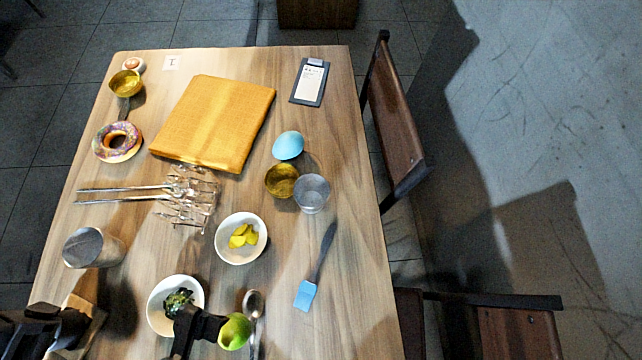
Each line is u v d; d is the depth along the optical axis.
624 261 0.406
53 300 0.428
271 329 0.439
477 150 0.787
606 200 0.434
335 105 0.665
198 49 0.723
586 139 0.465
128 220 0.502
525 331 0.392
